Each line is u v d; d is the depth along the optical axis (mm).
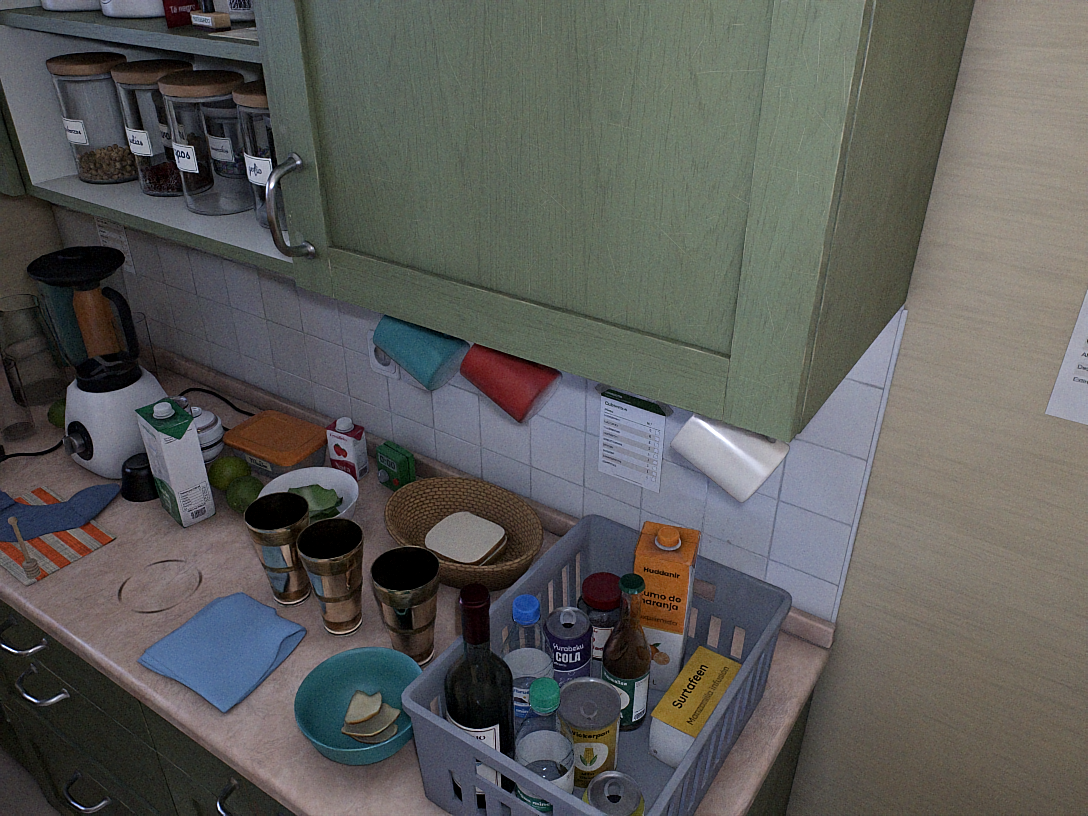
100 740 1500
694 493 1269
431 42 771
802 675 1197
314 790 1044
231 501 1466
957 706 1176
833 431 1100
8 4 1201
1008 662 1104
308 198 937
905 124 739
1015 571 1047
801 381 705
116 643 1244
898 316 991
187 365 1886
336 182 914
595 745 997
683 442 901
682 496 1284
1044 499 990
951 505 1057
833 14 574
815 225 641
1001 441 989
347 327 1550
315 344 1624
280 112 905
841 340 775
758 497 1208
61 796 1854
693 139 674
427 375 1083
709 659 1119
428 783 1010
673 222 714
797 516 1185
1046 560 1020
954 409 1004
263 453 1540
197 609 1302
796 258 660
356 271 945
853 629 1217
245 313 1708
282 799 1053
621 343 786
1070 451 952
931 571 1110
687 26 639
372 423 1630
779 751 1124
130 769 1473
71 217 1922
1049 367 927
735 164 663
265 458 1537
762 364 715
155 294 1864
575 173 746
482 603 884
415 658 1193
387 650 1137
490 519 1452
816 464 1134
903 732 1246
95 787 1626
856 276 751
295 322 1629
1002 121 855
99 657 1225
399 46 793
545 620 1183
